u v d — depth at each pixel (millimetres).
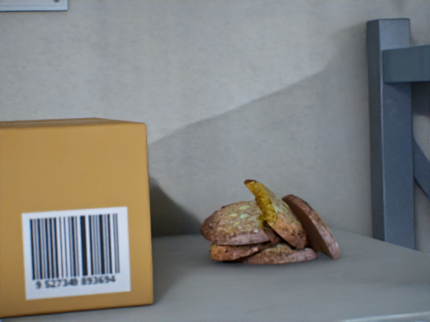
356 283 744
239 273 802
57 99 995
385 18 1088
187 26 1028
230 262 855
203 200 1042
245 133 1051
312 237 872
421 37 1100
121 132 680
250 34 1047
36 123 763
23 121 845
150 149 1024
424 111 1106
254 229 834
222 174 1046
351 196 1087
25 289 671
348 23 1076
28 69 986
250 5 1045
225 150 1046
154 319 650
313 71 1068
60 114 997
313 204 1076
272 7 1052
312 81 1068
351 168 1086
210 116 1039
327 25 1070
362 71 1083
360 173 1089
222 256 836
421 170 1090
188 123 1033
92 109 1005
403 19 1050
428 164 1092
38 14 986
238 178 1051
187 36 1028
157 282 777
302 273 792
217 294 722
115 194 682
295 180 1069
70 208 675
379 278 760
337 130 1079
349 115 1082
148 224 688
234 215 859
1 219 665
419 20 1099
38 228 671
